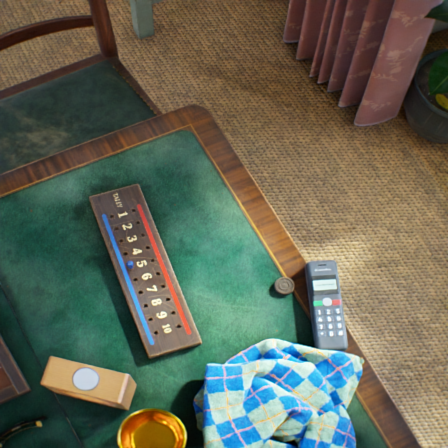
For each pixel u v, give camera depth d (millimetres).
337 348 1106
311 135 2079
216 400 1040
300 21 2076
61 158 1243
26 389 1079
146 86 2130
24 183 1224
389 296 1906
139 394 1097
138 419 1069
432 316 1887
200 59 2169
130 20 2221
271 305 1154
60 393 1081
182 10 2238
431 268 1937
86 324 1136
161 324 1121
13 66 2151
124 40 2191
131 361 1116
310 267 1153
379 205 2003
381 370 1832
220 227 1202
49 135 1554
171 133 1265
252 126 2086
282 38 2205
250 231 1200
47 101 1578
